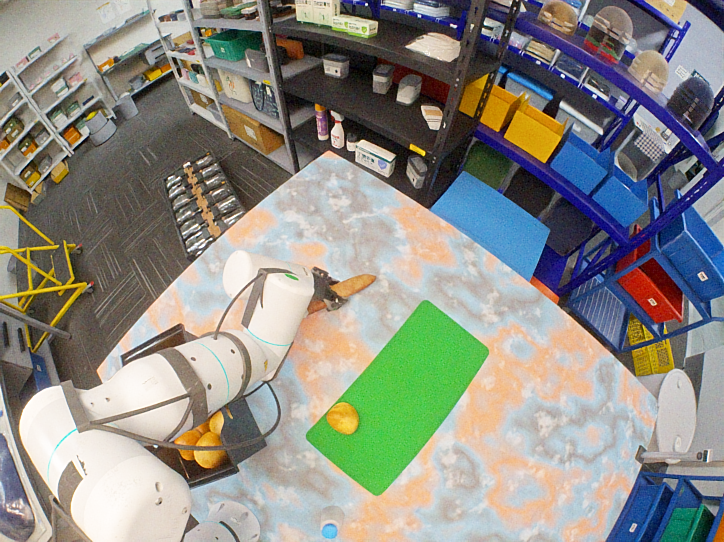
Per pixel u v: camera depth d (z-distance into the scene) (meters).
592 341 0.746
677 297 0.932
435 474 0.595
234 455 0.429
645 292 1.001
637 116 1.638
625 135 1.964
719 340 1.368
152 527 0.108
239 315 0.783
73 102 2.186
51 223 1.913
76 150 2.512
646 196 0.813
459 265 0.868
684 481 0.560
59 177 2.164
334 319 0.785
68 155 2.485
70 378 1.271
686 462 0.757
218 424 0.528
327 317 0.788
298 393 0.691
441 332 0.767
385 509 0.553
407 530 0.522
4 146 1.413
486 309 0.802
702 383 0.993
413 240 0.906
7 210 1.661
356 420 0.622
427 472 0.598
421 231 0.923
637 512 0.724
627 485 0.491
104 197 2.027
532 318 0.788
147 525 0.104
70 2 1.137
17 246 1.680
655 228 0.730
